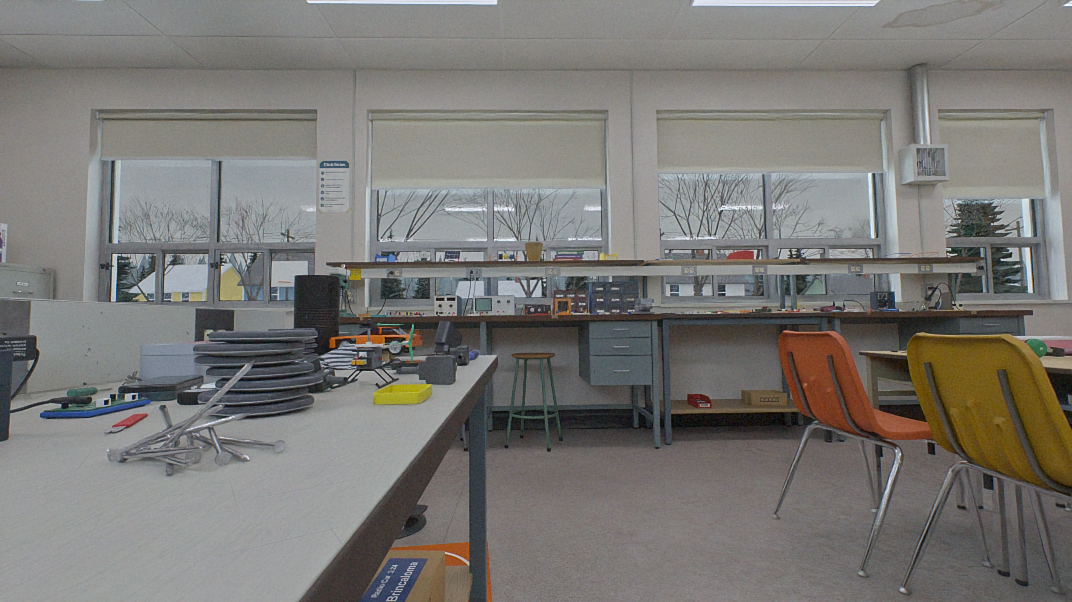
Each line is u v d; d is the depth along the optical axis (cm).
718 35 352.0
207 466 27.8
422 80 394.1
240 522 19.7
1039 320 396.1
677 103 398.7
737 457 295.1
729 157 406.2
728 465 278.8
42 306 61.3
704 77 400.6
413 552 105.1
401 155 399.0
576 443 333.7
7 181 380.5
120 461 28.6
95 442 34.0
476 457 117.0
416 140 400.3
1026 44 369.9
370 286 396.2
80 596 14.5
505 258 371.1
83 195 381.4
